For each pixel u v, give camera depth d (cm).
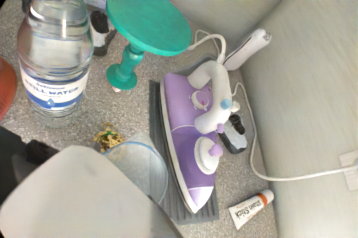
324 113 36.5
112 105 29.5
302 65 42.6
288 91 44.8
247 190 38.1
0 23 23.6
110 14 16.2
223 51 27.7
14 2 26.2
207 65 28.8
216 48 56.0
